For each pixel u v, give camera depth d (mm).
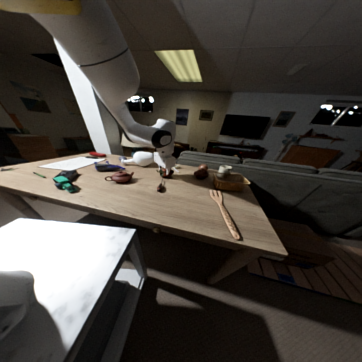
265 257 860
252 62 1712
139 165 837
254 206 502
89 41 173
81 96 880
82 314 200
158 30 1296
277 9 972
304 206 1014
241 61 1712
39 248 293
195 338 537
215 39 1348
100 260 279
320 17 1001
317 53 1418
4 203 1228
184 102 3387
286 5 936
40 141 1787
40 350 166
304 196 958
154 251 894
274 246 327
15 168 642
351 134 2948
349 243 1128
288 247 732
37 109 2690
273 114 3075
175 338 533
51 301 211
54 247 298
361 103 2735
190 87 2969
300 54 1461
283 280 759
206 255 900
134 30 1326
